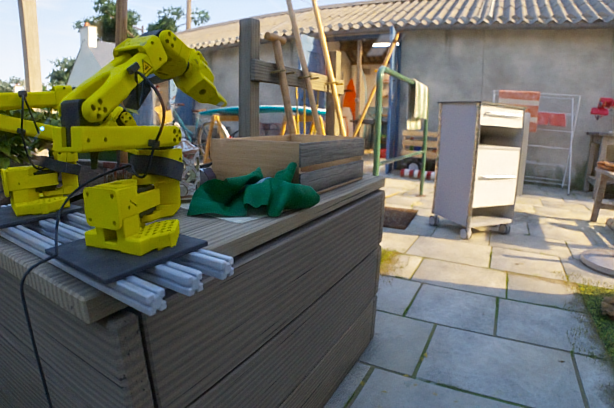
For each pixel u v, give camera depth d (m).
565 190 4.343
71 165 0.560
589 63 4.062
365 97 9.378
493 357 1.097
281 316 0.649
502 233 2.432
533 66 4.406
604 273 1.717
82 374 0.415
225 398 0.528
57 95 0.525
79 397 0.455
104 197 0.354
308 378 0.790
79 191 1.195
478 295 1.538
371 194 1.036
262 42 6.113
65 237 0.468
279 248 0.615
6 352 0.589
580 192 4.239
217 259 0.385
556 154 4.484
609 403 0.863
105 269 0.330
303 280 0.706
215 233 0.540
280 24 6.883
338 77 1.997
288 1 1.564
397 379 1.018
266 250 0.584
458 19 4.699
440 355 1.125
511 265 1.871
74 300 0.334
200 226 0.573
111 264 0.343
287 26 6.534
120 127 0.351
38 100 0.507
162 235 0.389
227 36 7.134
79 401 0.452
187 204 0.711
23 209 0.504
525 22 4.331
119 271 0.328
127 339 0.362
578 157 4.348
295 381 0.734
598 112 3.848
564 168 4.465
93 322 0.363
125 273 0.328
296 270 0.676
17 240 0.450
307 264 0.713
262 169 0.791
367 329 1.143
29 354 0.517
